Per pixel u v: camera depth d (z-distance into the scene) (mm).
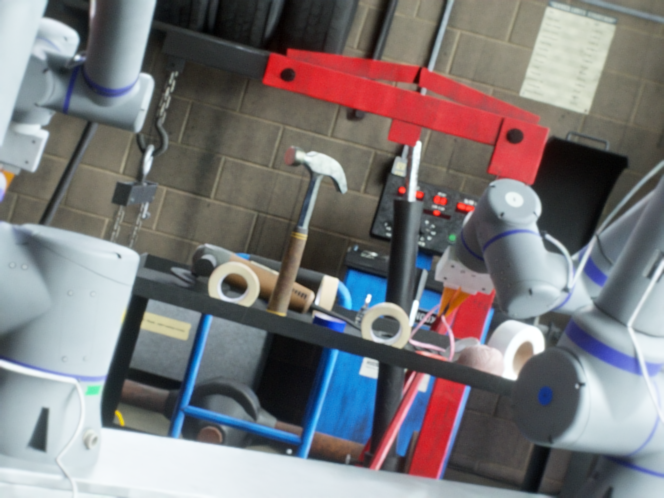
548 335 6489
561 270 2754
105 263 2058
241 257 3498
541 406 2536
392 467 4423
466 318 4392
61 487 2009
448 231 6688
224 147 7109
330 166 2995
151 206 7133
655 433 2580
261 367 6722
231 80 7092
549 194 6991
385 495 2434
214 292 3000
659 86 7036
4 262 2046
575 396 2485
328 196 7106
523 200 2783
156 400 5071
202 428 4893
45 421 2068
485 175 7080
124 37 2487
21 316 2048
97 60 2556
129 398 5074
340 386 6342
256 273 3187
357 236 7113
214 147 7110
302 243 2997
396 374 4413
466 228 2843
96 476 2058
